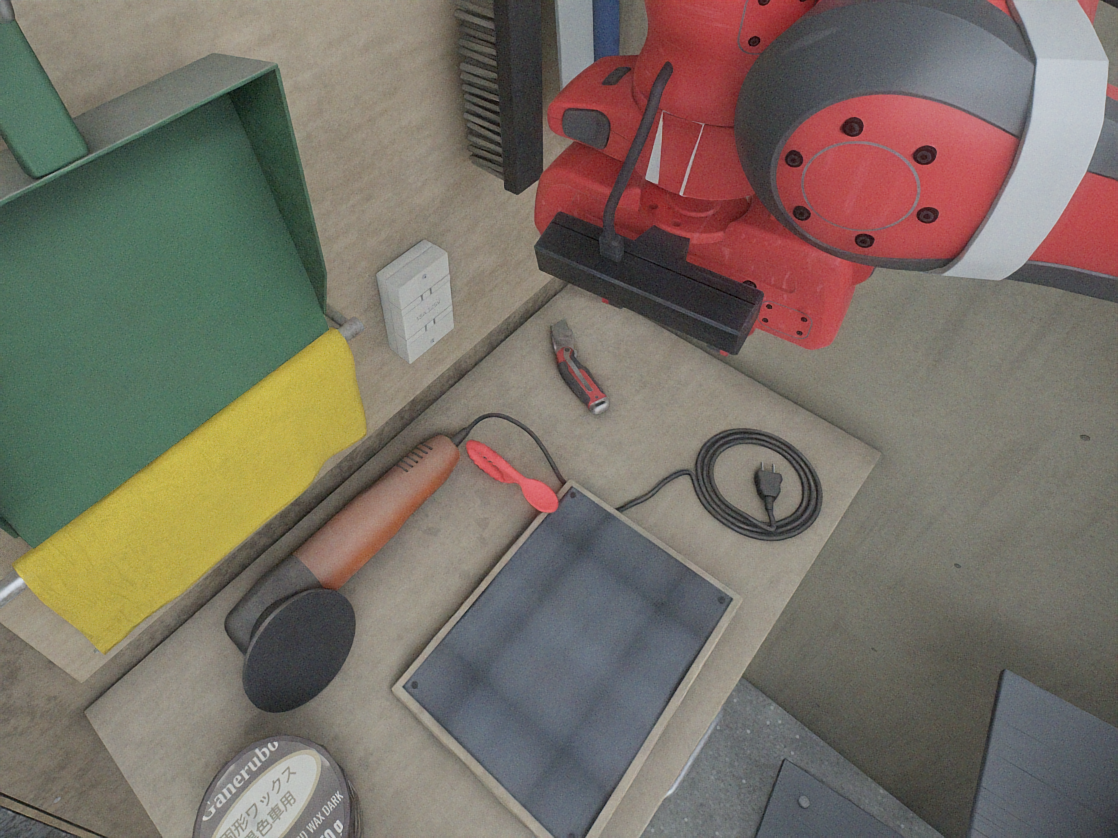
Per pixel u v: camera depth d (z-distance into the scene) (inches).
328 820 24.10
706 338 15.79
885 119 8.96
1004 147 8.65
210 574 32.01
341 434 27.95
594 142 16.57
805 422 37.33
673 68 14.10
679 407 38.33
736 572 32.26
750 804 53.74
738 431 36.94
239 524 25.93
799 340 17.39
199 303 19.84
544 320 42.95
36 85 13.27
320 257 20.62
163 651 31.17
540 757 26.95
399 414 37.56
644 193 17.86
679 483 35.34
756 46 12.95
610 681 28.59
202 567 25.34
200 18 19.08
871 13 9.10
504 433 37.77
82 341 17.96
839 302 16.16
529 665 29.14
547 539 32.70
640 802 26.68
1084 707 36.23
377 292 30.31
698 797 54.19
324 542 31.52
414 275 29.32
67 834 33.41
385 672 30.16
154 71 18.84
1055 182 8.59
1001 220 9.03
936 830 52.04
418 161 28.29
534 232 37.81
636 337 41.72
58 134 13.73
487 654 29.50
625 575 31.42
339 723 28.95
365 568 33.22
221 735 28.86
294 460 26.45
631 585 31.11
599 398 38.10
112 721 29.40
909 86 8.76
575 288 44.60
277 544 34.22
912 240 9.77
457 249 33.23
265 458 25.08
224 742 28.69
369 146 25.92
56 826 32.45
